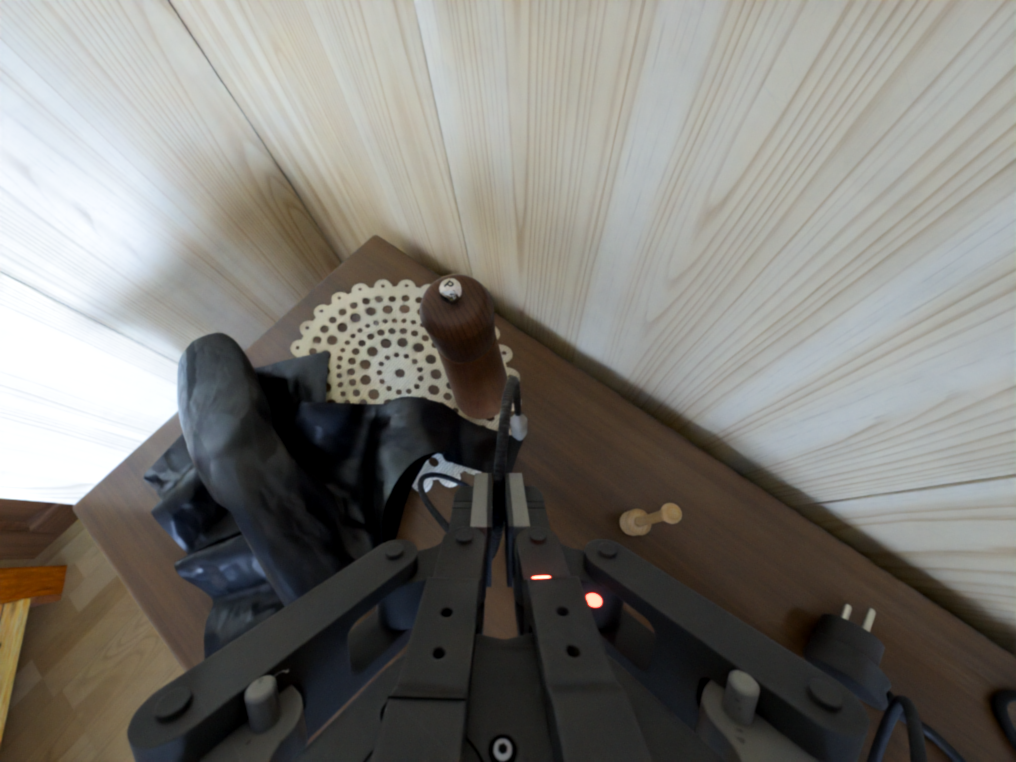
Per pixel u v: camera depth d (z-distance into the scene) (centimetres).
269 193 61.6
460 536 10.9
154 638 108.3
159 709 6.4
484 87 23.6
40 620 112.1
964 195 13.6
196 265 59.2
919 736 18.5
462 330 23.5
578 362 44.3
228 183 56.3
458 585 8.7
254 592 33.5
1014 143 12.0
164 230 53.4
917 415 21.4
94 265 49.6
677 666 8.5
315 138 44.3
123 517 37.1
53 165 42.0
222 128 52.0
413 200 40.4
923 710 27.8
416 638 7.4
